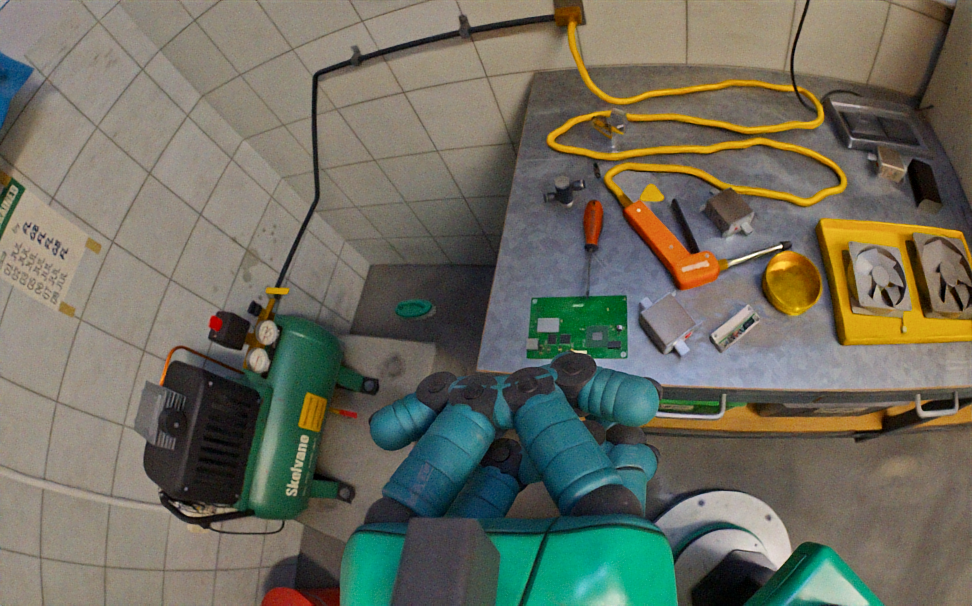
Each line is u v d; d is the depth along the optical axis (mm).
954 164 366
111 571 554
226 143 968
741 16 498
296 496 815
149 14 568
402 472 113
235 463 689
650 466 135
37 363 478
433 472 111
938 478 691
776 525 845
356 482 1045
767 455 976
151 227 775
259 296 1151
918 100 443
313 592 972
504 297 532
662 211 517
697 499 957
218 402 663
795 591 283
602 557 72
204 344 955
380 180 1151
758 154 508
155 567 689
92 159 583
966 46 236
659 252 475
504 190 1109
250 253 1107
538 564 75
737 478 981
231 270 1042
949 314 306
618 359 455
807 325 396
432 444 119
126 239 708
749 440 1014
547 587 70
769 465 962
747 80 558
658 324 427
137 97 661
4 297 397
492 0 592
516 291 531
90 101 537
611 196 550
